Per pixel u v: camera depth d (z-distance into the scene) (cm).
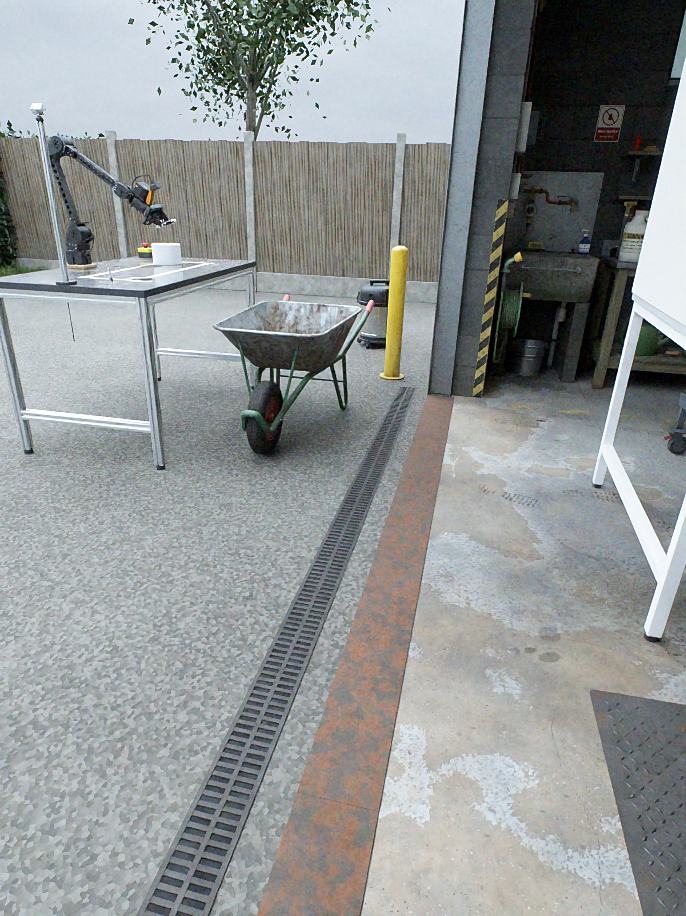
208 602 182.3
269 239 755.6
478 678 156.1
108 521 225.4
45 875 108.2
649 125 392.9
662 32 372.2
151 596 184.2
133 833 115.8
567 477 274.0
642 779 129.7
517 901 106.3
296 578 195.2
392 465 281.3
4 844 113.1
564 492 259.5
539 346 441.4
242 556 206.2
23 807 120.0
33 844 113.3
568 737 139.6
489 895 107.1
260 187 732.6
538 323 459.6
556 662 162.4
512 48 304.4
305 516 233.6
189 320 592.2
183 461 278.3
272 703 146.3
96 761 130.2
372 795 124.1
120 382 391.3
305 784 126.0
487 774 129.8
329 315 341.9
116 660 158.5
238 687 151.1
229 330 269.2
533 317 458.6
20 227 828.6
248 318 318.1
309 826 117.6
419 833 117.2
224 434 311.4
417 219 705.6
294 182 721.0
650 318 208.1
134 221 787.0
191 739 136.2
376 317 489.3
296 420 334.4
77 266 292.8
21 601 180.1
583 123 400.7
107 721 140.2
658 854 114.7
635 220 369.9
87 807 120.4
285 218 740.4
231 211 752.3
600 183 412.2
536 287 400.4
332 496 250.0
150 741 135.4
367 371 435.1
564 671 159.4
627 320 400.7
